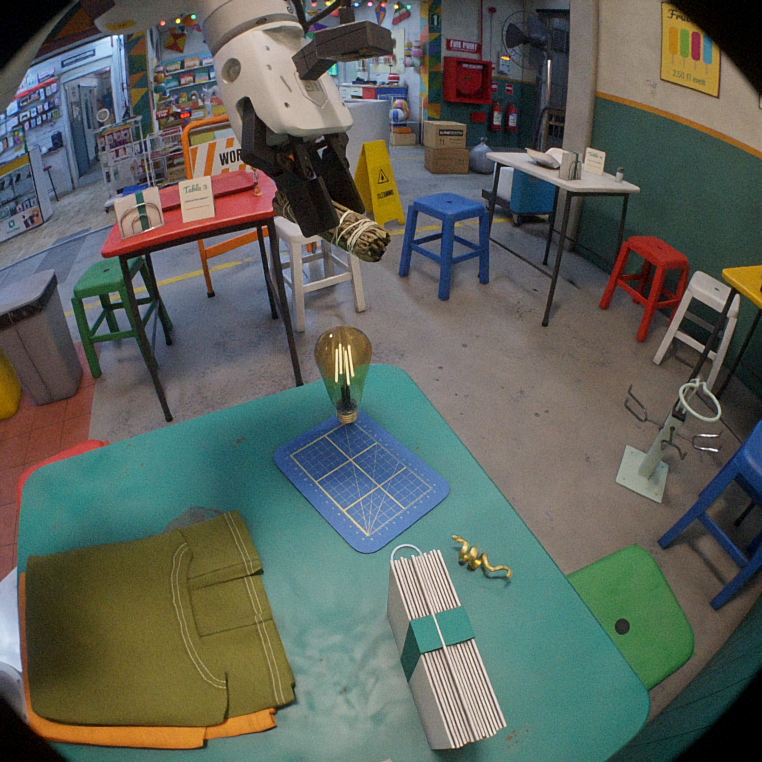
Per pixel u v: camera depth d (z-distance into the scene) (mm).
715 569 985
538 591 375
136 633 319
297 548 423
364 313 2090
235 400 1644
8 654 342
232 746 258
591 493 1284
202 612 356
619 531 1163
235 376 1752
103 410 1598
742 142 1215
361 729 280
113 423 1543
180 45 5497
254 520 447
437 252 2627
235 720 273
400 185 3814
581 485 1312
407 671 302
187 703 270
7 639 360
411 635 254
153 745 235
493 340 1921
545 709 279
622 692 275
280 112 243
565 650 323
